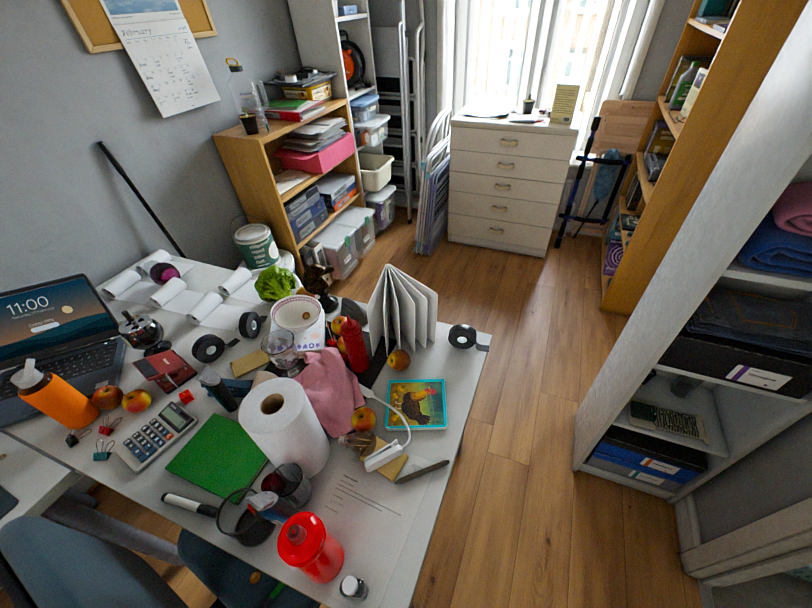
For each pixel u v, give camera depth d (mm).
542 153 2093
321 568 575
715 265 716
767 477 966
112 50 1207
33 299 974
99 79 1203
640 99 2122
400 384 936
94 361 1023
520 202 2346
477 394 1756
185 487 768
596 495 1396
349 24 2142
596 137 2310
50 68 1085
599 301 2236
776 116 630
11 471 806
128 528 1022
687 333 867
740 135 742
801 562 882
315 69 1883
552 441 1565
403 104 2421
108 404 890
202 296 1251
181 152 1520
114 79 1242
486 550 1272
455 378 959
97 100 1211
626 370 1095
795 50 621
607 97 2370
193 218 1642
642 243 1809
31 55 1042
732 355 839
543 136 2030
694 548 1175
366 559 661
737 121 1362
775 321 813
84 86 1170
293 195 1831
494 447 1553
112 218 1333
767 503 946
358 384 934
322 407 866
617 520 1330
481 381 1813
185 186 1571
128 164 1342
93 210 1271
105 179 1284
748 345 833
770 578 1189
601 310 2174
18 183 1077
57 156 1147
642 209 2139
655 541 1277
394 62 2283
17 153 1061
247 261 1769
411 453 808
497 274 2475
